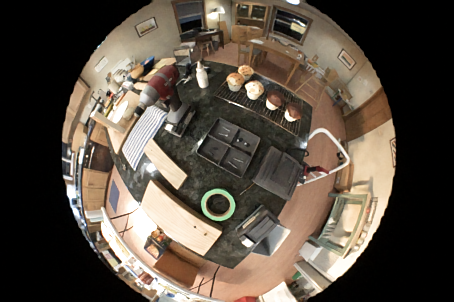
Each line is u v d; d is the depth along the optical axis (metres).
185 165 0.321
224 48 2.157
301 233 0.942
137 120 0.371
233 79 0.315
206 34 1.252
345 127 1.451
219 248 0.245
